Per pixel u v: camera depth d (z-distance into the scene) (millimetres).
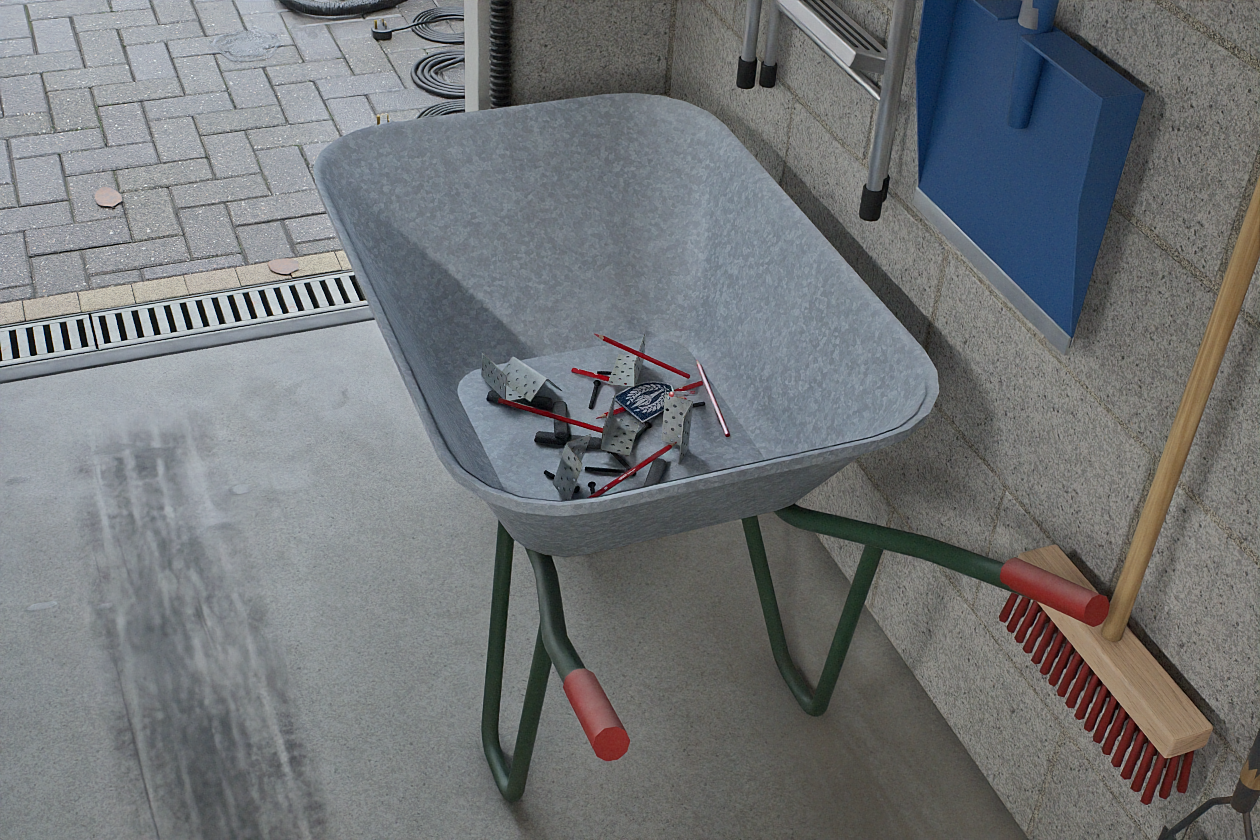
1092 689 1769
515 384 2207
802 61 2320
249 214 3276
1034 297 1783
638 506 1791
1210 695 1713
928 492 2213
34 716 2208
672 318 2355
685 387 2241
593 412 2196
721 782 2188
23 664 2281
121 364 2850
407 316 2221
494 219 2330
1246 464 1590
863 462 2385
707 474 1746
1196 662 1725
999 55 1763
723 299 2299
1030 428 1943
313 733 2213
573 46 2697
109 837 2059
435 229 2300
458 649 2354
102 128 3524
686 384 2259
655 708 2286
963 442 2099
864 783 2199
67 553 2464
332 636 2360
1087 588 1809
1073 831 2026
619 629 2405
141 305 3003
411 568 2483
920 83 1873
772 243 2221
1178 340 1651
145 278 3073
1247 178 1512
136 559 2463
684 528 1957
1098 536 1850
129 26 3936
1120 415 1767
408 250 2274
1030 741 2083
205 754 2173
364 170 2279
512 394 2195
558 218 2359
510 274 2316
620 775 2187
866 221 2230
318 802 2122
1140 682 1698
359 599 2423
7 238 3152
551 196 2364
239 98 3672
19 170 3361
